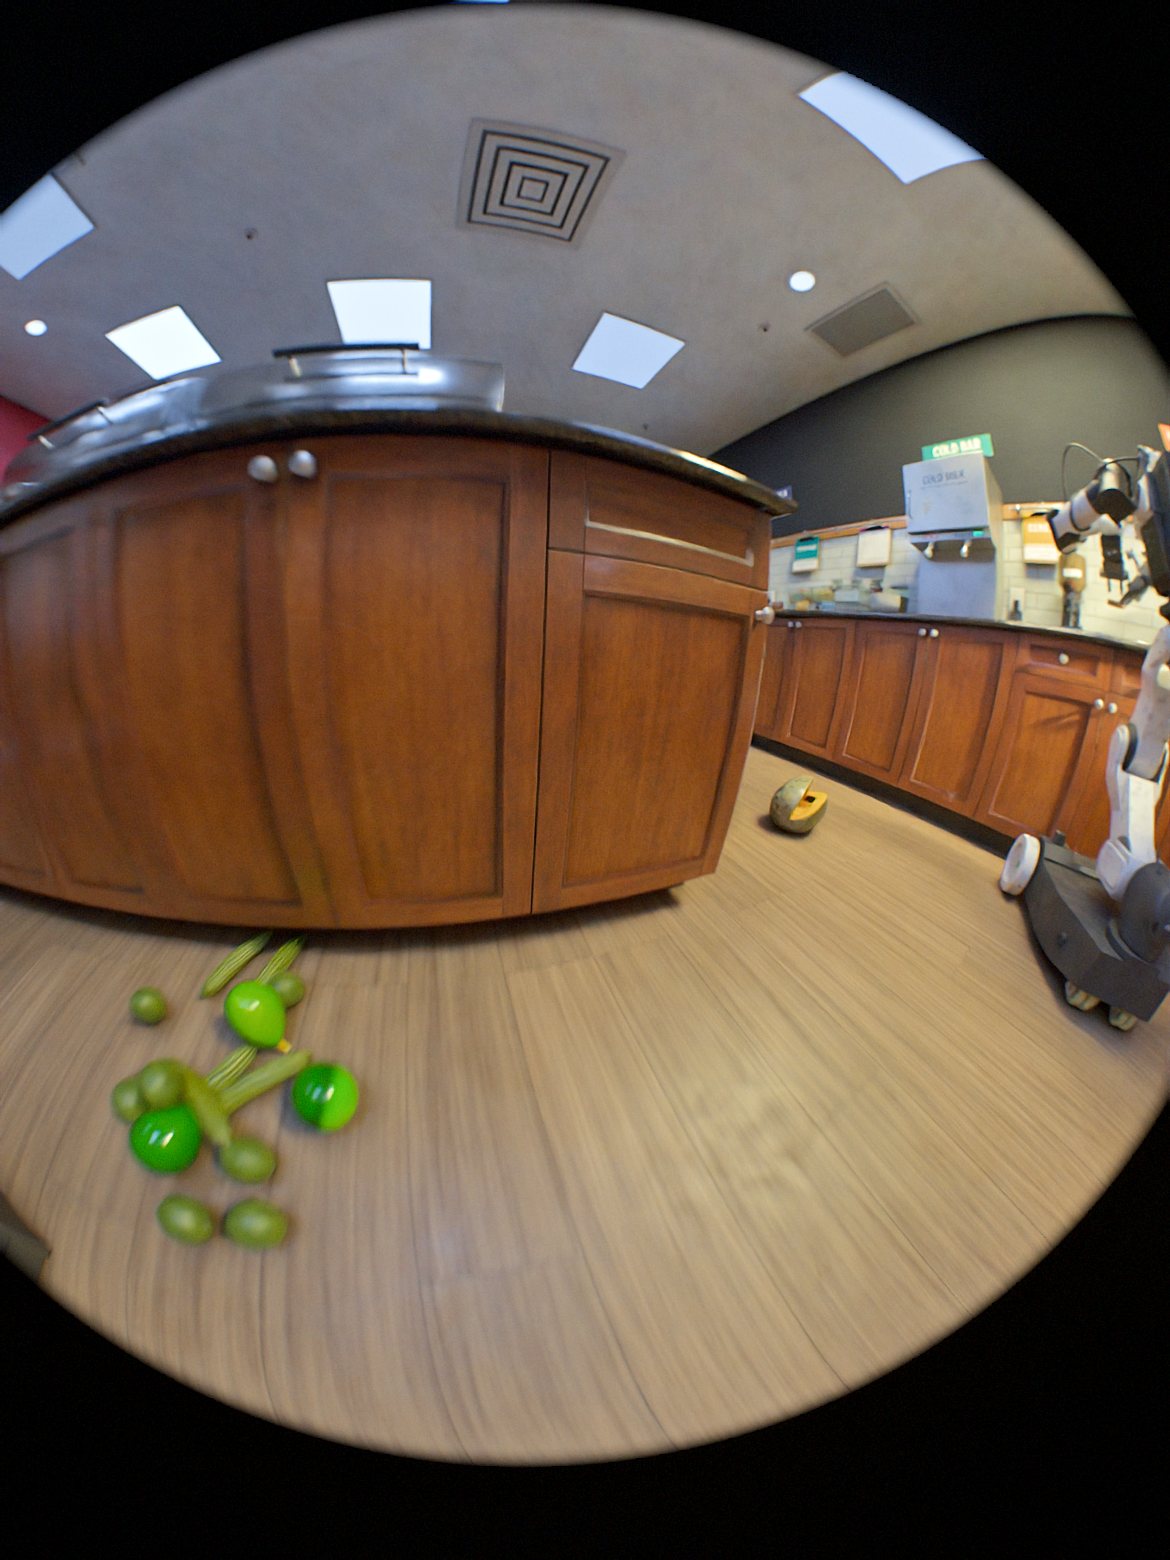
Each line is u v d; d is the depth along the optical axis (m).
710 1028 0.420
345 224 0.504
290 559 0.355
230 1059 0.281
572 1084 0.354
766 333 1.051
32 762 0.290
